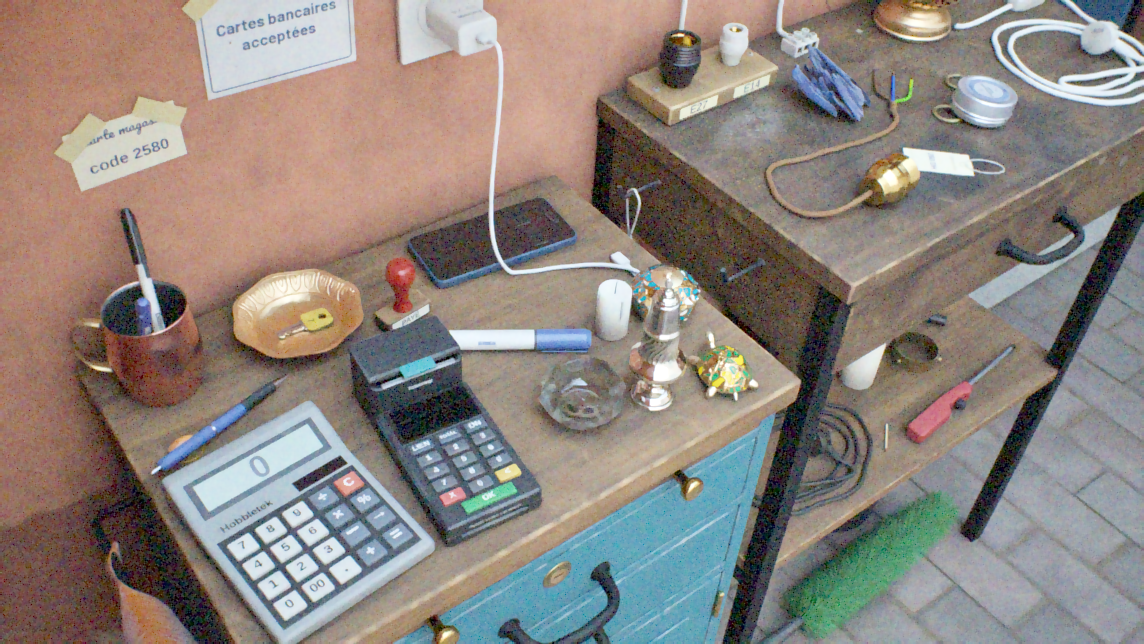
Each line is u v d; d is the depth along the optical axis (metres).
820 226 0.989
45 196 0.825
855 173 1.052
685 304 0.964
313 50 0.893
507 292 1.009
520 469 0.829
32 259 0.849
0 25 0.734
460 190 1.093
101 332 0.928
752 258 1.038
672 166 1.074
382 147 0.999
